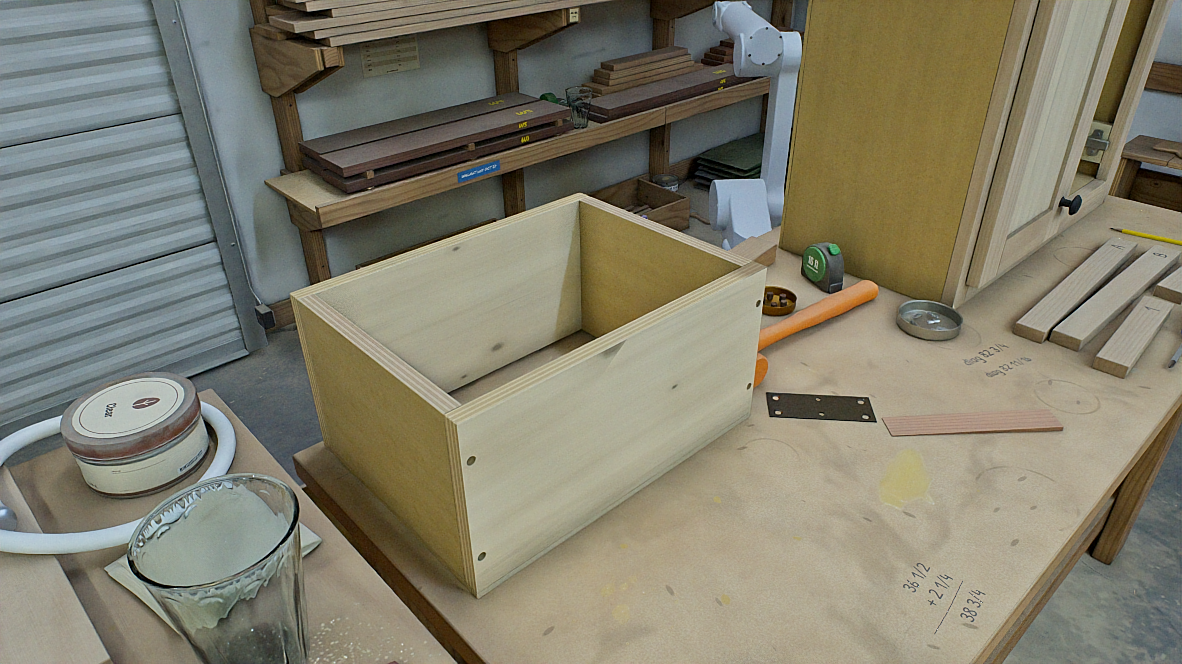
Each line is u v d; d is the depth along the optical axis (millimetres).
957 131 1064
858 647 681
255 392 2258
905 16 1061
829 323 1142
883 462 884
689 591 734
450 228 2882
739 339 873
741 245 1286
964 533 792
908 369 1040
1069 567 1534
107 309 2127
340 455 886
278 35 1999
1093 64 1134
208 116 2103
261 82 2230
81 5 1858
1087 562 1690
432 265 904
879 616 708
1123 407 965
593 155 3231
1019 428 924
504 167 2396
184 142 2112
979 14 992
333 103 2408
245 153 2286
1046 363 1048
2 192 1880
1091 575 1660
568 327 1103
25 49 1818
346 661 514
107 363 2177
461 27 2605
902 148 1130
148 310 2198
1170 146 2540
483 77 2735
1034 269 1278
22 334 2014
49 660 495
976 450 900
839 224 1251
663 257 944
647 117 2736
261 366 2372
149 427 632
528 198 3081
